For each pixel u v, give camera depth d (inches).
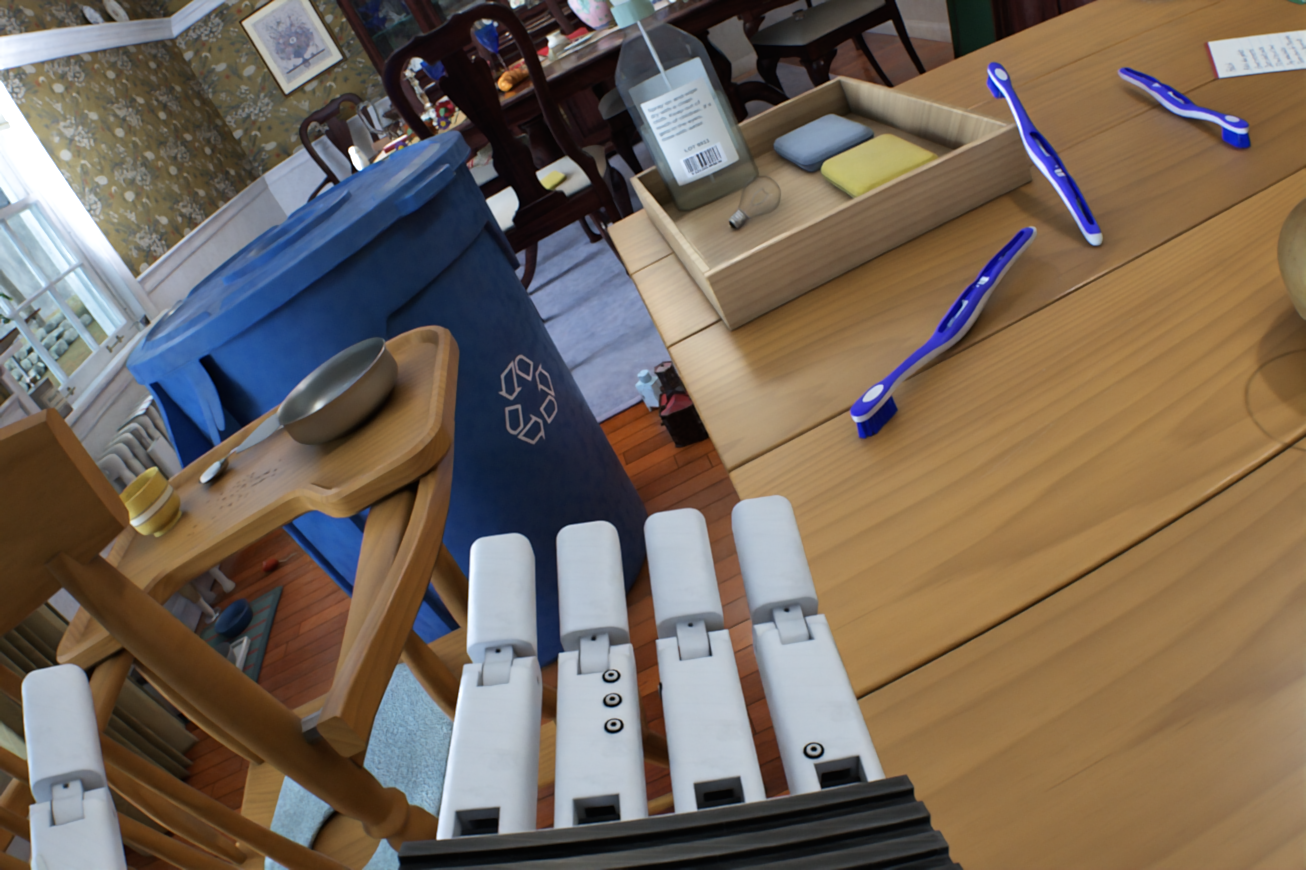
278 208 179.12
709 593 6.60
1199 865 7.61
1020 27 102.37
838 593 13.40
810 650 6.01
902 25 107.90
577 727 5.59
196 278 128.62
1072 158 21.44
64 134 102.78
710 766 5.15
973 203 21.43
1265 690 8.68
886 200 20.93
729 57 185.12
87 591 10.80
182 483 32.87
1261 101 19.43
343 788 15.22
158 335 47.48
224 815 14.68
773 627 6.38
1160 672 9.65
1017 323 16.77
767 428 17.89
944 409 15.74
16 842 53.17
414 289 44.60
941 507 13.81
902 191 20.88
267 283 39.36
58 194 97.50
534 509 53.83
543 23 153.64
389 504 23.19
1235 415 12.13
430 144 49.51
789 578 6.62
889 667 11.82
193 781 66.89
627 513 62.17
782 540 6.88
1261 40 22.44
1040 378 15.13
